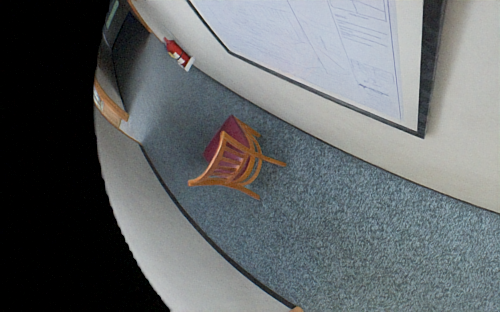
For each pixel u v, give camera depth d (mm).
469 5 268
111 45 2760
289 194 1864
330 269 1640
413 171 1408
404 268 1659
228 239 1663
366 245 1728
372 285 1600
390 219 1809
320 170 1947
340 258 1681
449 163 922
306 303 1499
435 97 502
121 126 2018
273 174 1922
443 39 340
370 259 1685
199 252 1263
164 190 1652
